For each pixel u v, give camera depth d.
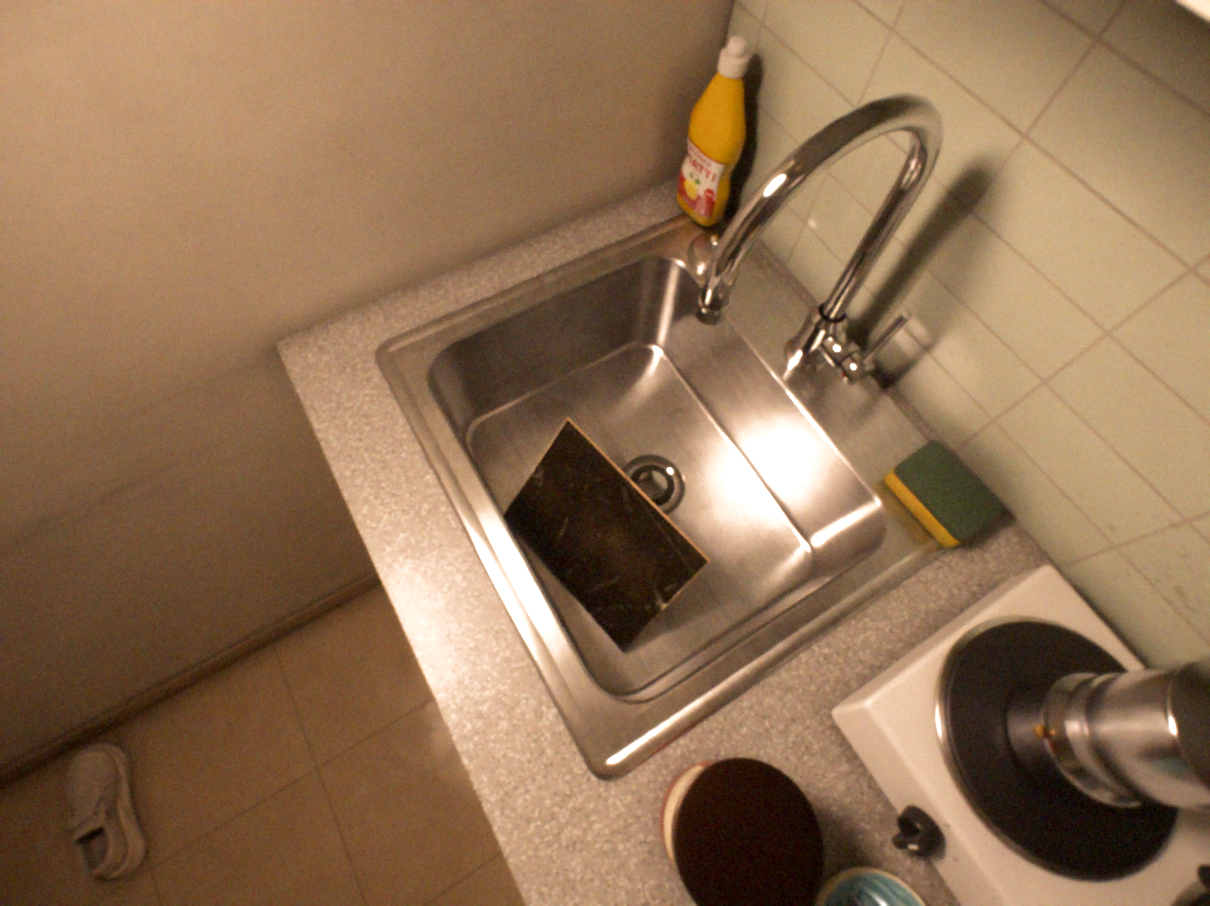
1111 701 0.413
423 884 1.235
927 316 0.646
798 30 0.625
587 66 0.651
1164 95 0.402
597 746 0.550
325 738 1.341
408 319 0.746
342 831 1.268
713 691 0.575
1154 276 0.452
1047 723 0.459
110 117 0.466
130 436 0.724
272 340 0.721
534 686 0.572
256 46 0.479
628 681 0.737
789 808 0.444
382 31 0.518
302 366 0.711
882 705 0.513
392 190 0.646
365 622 1.450
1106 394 0.521
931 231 0.596
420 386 0.704
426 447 0.669
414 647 0.583
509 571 0.616
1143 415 0.503
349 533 1.212
